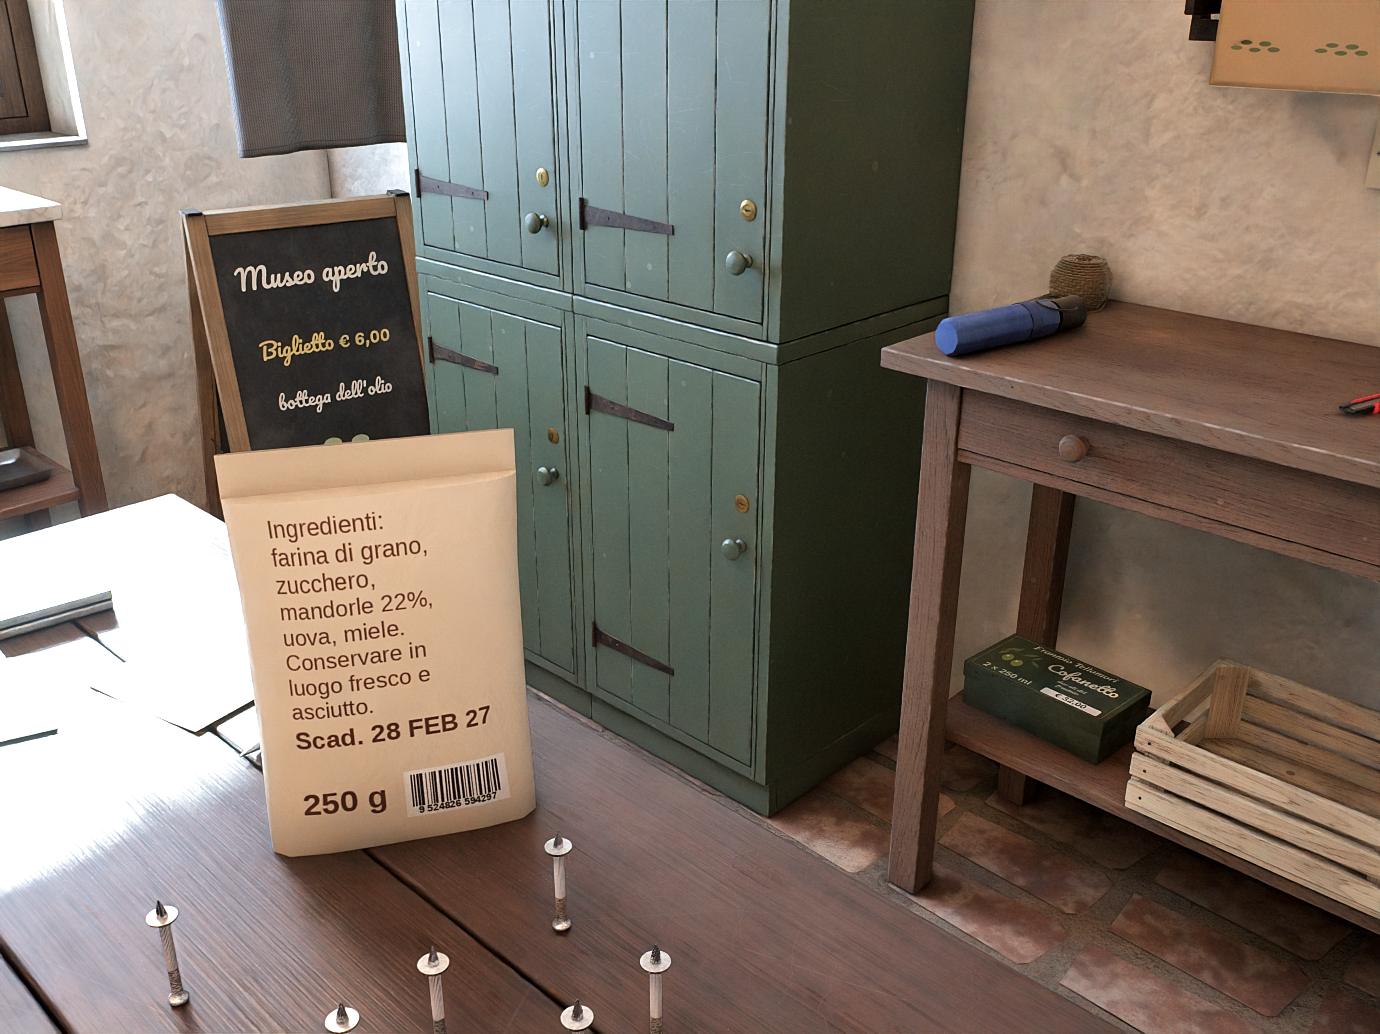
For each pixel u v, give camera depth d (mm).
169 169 3023
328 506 563
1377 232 1647
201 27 2985
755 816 2173
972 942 1893
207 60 3016
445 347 2403
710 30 1747
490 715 617
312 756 598
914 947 563
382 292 2923
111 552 941
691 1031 518
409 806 620
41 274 2469
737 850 624
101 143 2897
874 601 2213
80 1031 518
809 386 1905
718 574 2052
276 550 562
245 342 2772
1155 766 1654
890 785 2251
